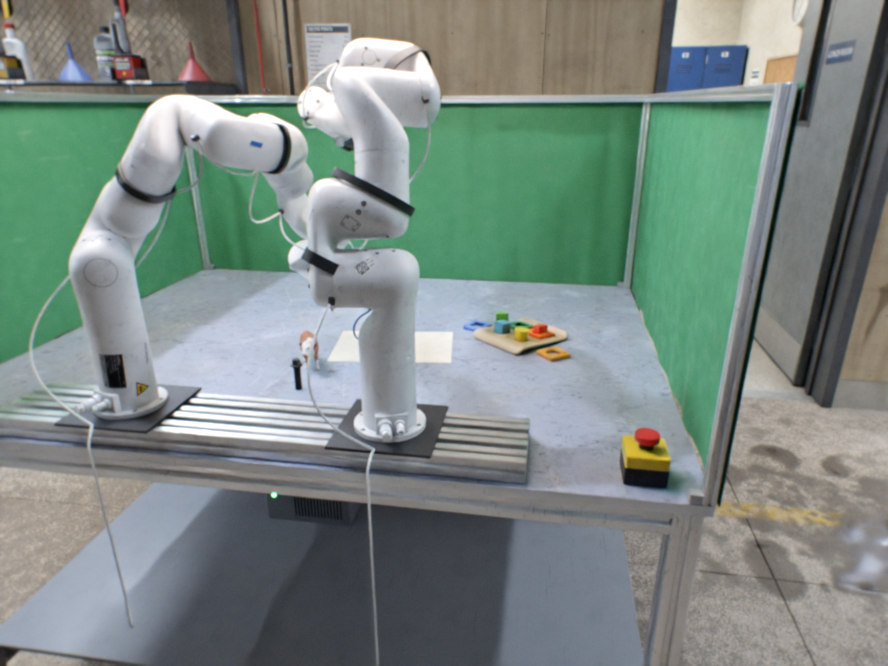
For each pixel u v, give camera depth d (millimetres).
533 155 1954
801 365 3208
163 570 1656
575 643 1430
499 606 1534
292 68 2871
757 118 865
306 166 1221
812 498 2345
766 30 4594
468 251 2105
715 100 1010
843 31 2942
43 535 2154
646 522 981
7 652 1466
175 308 1845
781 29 4288
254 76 2913
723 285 982
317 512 1822
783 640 1730
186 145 1071
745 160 907
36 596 1573
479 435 1064
